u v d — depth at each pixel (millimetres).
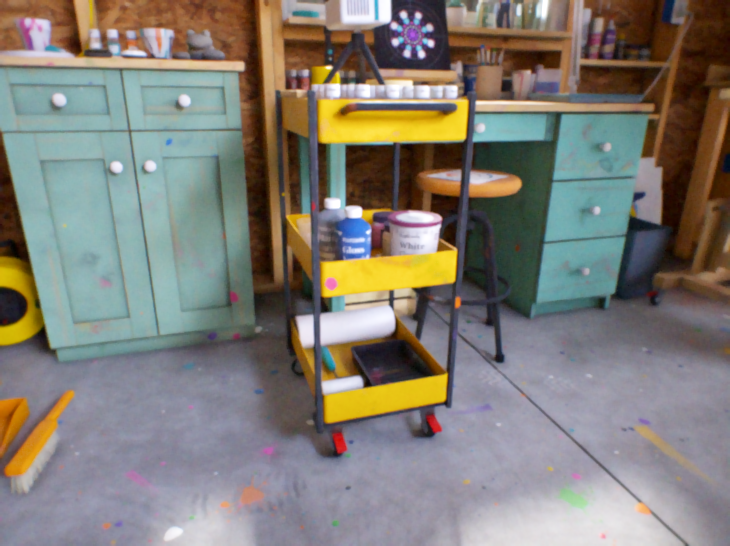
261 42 1762
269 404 1333
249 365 1520
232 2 1808
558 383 1446
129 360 1539
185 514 985
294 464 1120
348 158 2127
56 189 1334
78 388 1393
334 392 1180
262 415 1287
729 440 1216
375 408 1122
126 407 1313
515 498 1034
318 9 1879
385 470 1106
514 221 1889
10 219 1813
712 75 2319
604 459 1147
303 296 2034
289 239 1305
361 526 963
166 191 1421
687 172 2740
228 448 1167
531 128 1599
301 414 1293
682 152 2683
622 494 1048
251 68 1898
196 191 1446
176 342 1617
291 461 1129
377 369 1295
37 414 1280
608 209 1775
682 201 2798
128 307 1486
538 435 1225
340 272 987
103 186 1367
